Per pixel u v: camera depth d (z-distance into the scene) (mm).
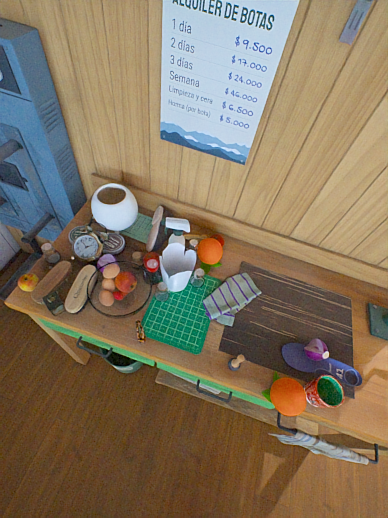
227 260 1054
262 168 852
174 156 917
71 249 984
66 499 1259
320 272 1084
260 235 1063
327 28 555
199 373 807
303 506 1363
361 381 839
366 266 1021
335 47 574
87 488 1290
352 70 595
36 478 1285
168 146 893
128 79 760
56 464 1323
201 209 1062
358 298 1039
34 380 1508
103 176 1090
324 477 1442
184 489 1336
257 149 810
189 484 1349
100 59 740
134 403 1512
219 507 1316
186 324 882
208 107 748
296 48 595
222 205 1026
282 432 1533
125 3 625
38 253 1780
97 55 734
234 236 1114
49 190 1093
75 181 1112
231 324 899
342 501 1395
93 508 1254
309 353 833
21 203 1236
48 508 1234
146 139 897
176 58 677
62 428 1405
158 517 1267
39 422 1406
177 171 963
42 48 755
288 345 883
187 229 877
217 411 1547
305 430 1392
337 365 868
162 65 699
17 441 1351
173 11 605
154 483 1333
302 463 1464
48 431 1390
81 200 1203
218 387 926
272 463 1445
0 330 1630
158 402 1531
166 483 1339
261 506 1340
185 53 662
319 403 746
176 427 1476
